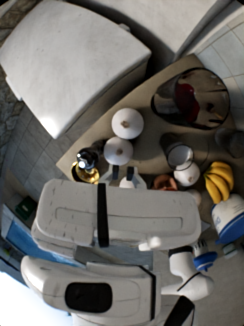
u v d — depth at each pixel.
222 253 0.723
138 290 0.053
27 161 1.625
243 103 0.194
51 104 0.401
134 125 0.295
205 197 0.444
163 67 0.518
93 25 0.235
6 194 2.280
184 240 0.098
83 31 0.249
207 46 0.152
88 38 0.268
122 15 0.251
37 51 0.283
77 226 0.107
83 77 0.347
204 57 0.201
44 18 0.174
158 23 0.200
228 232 0.308
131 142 0.386
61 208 0.120
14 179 1.903
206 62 0.213
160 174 0.423
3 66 0.294
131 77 0.443
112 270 0.073
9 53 0.257
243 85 0.150
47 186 0.133
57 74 0.342
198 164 0.386
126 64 0.314
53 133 0.456
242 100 0.190
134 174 0.176
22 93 0.380
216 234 0.565
